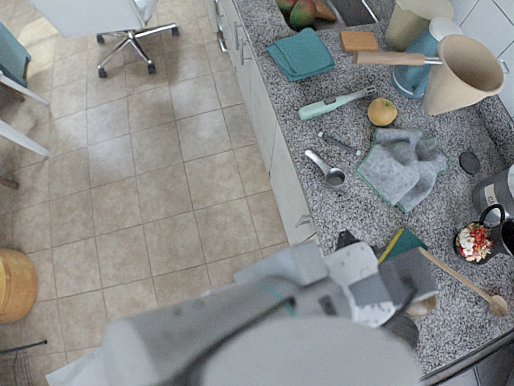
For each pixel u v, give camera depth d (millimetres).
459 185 635
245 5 829
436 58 321
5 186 1583
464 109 706
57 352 1283
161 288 1398
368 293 248
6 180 1473
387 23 807
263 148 1372
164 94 1767
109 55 1764
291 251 232
